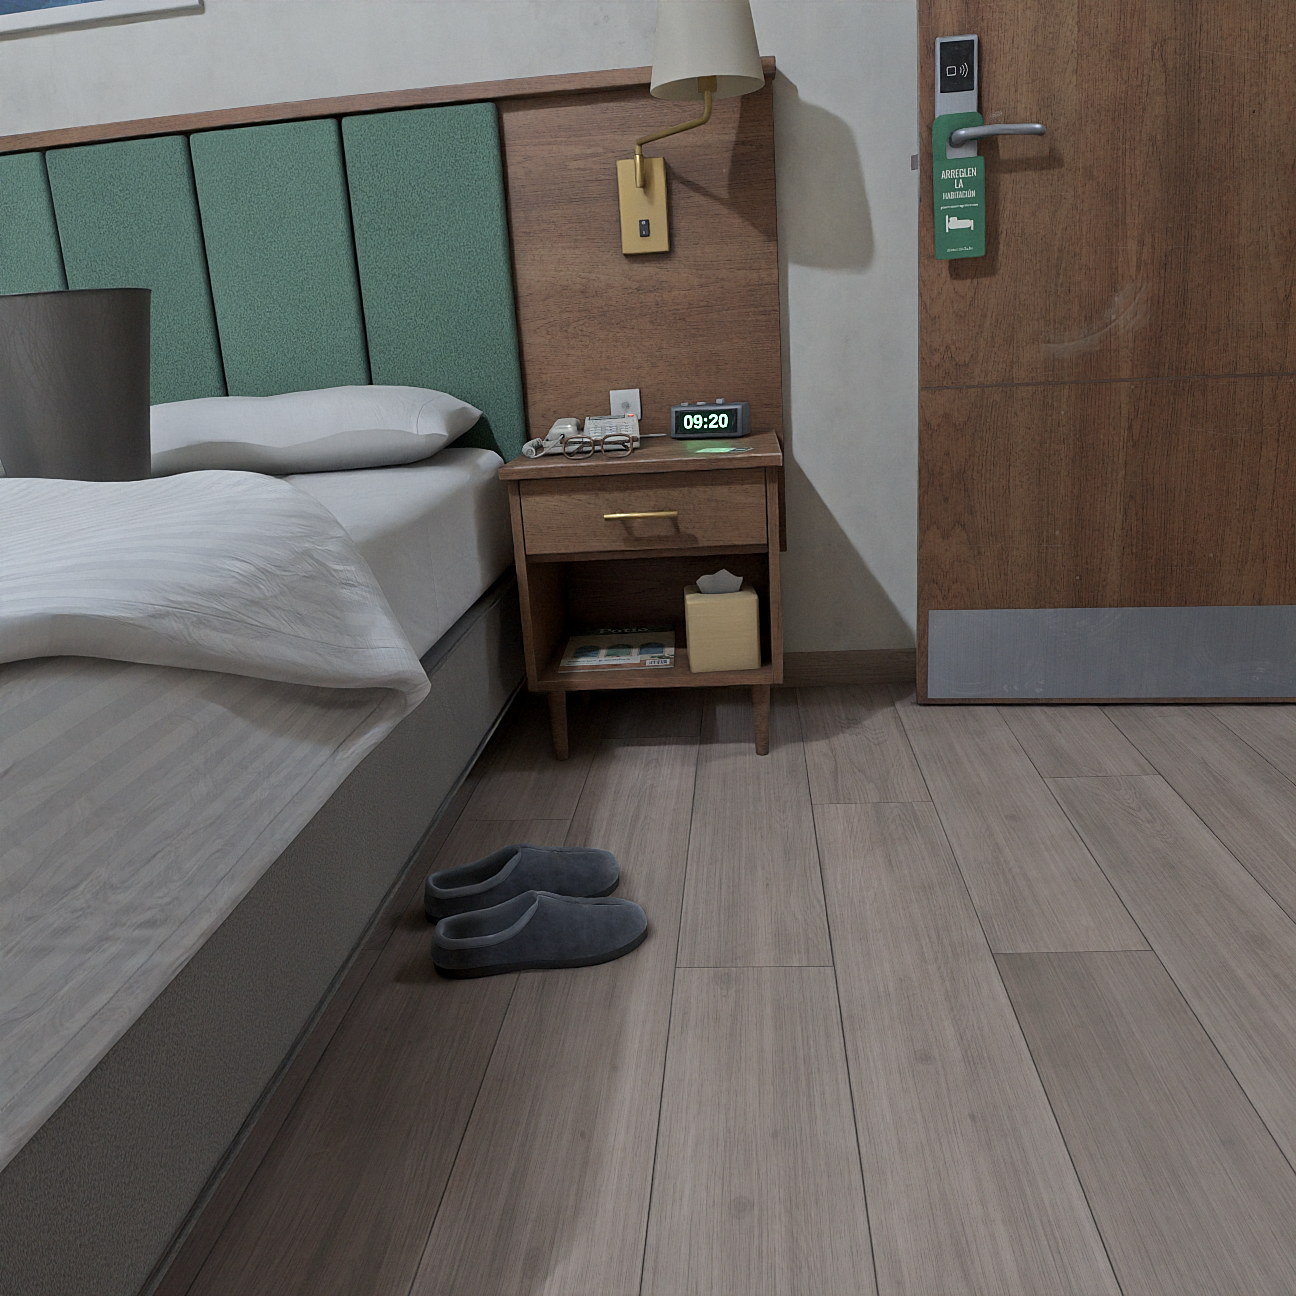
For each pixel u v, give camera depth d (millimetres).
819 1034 1166
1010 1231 892
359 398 1760
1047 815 1633
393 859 1330
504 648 1965
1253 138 1732
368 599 1040
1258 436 1865
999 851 1535
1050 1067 1087
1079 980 1225
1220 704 2027
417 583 1467
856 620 2240
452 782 1600
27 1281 634
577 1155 1014
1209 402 1864
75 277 2110
